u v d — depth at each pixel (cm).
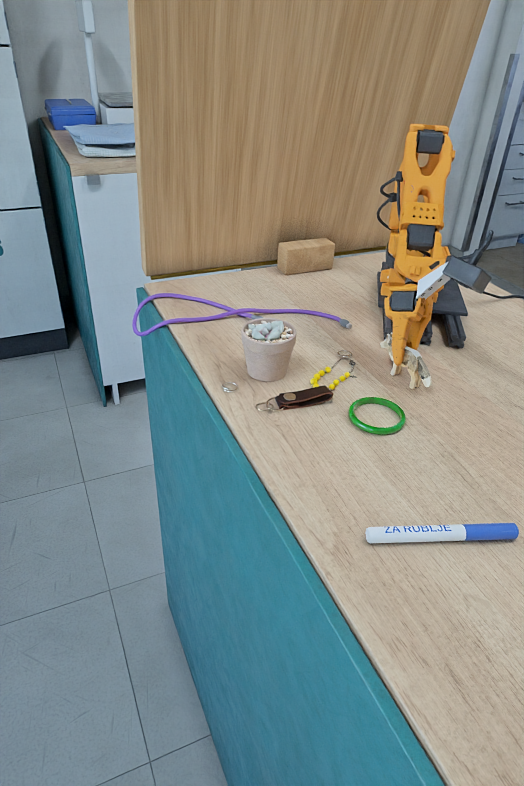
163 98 77.4
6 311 228.7
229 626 78.2
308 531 49.6
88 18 192.8
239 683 79.8
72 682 127.2
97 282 188.0
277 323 69.2
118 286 191.8
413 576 45.9
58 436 200.4
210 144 84.6
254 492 54.4
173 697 125.3
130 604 144.6
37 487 178.6
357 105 89.9
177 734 118.9
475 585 45.4
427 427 63.1
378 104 91.3
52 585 148.5
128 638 136.7
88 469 186.6
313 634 46.8
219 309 86.5
